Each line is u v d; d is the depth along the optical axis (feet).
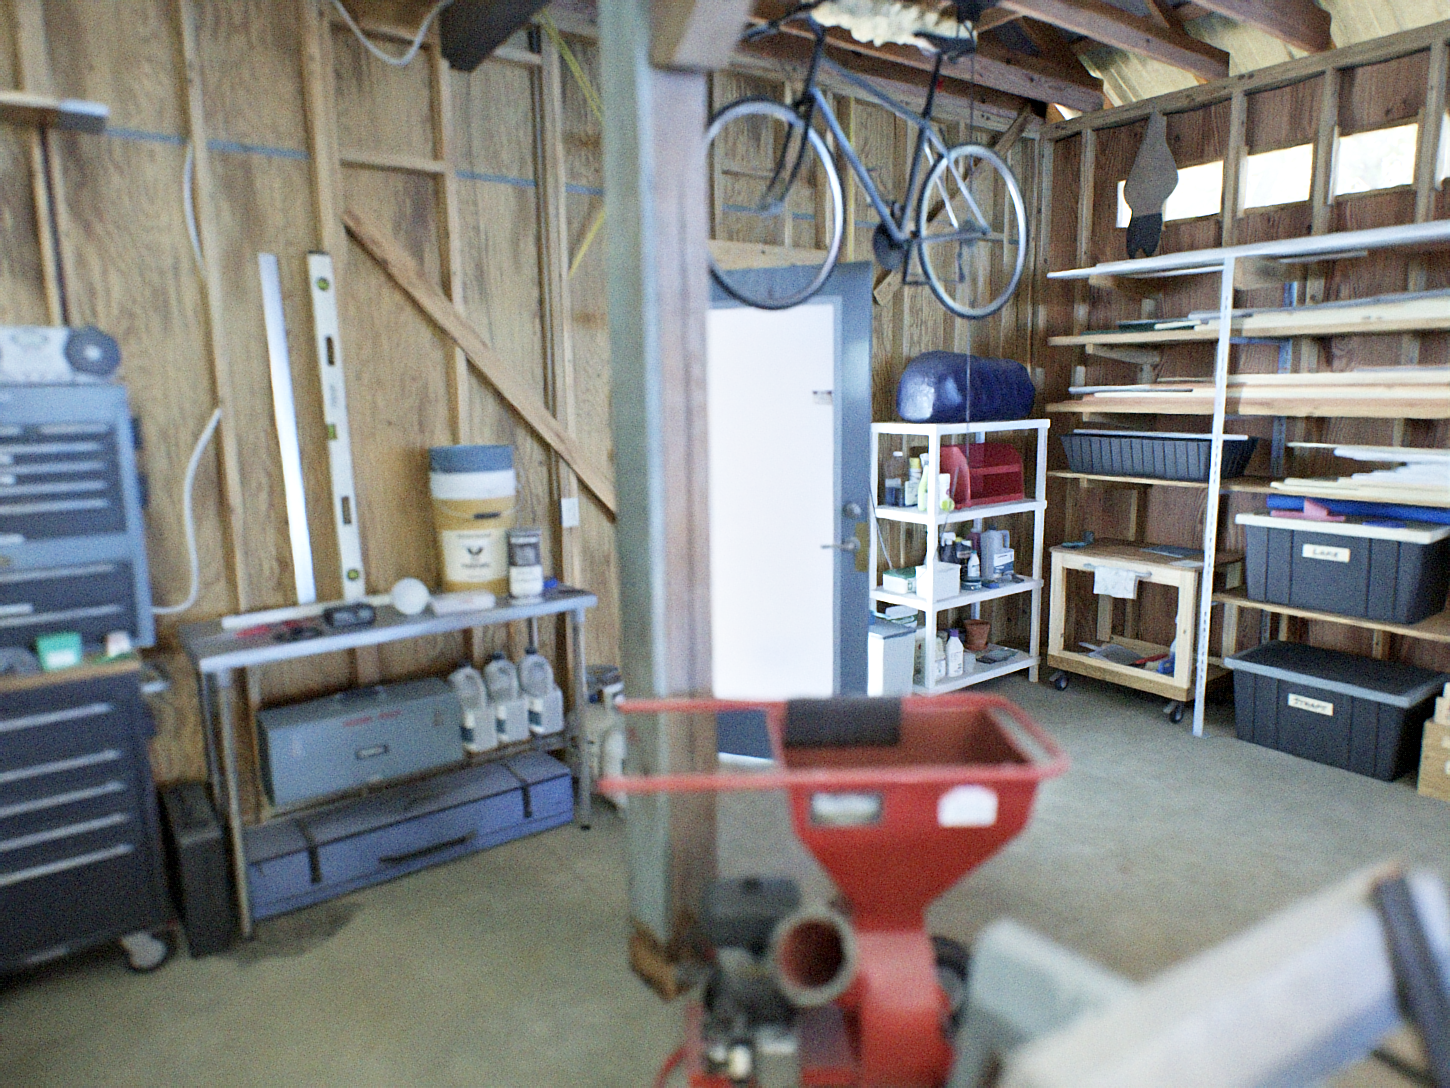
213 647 9.159
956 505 15.423
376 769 10.113
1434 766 12.134
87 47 9.310
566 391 12.533
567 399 12.556
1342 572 12.813
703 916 6.843
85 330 8.404
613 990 8.561
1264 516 13.483
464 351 11.595
